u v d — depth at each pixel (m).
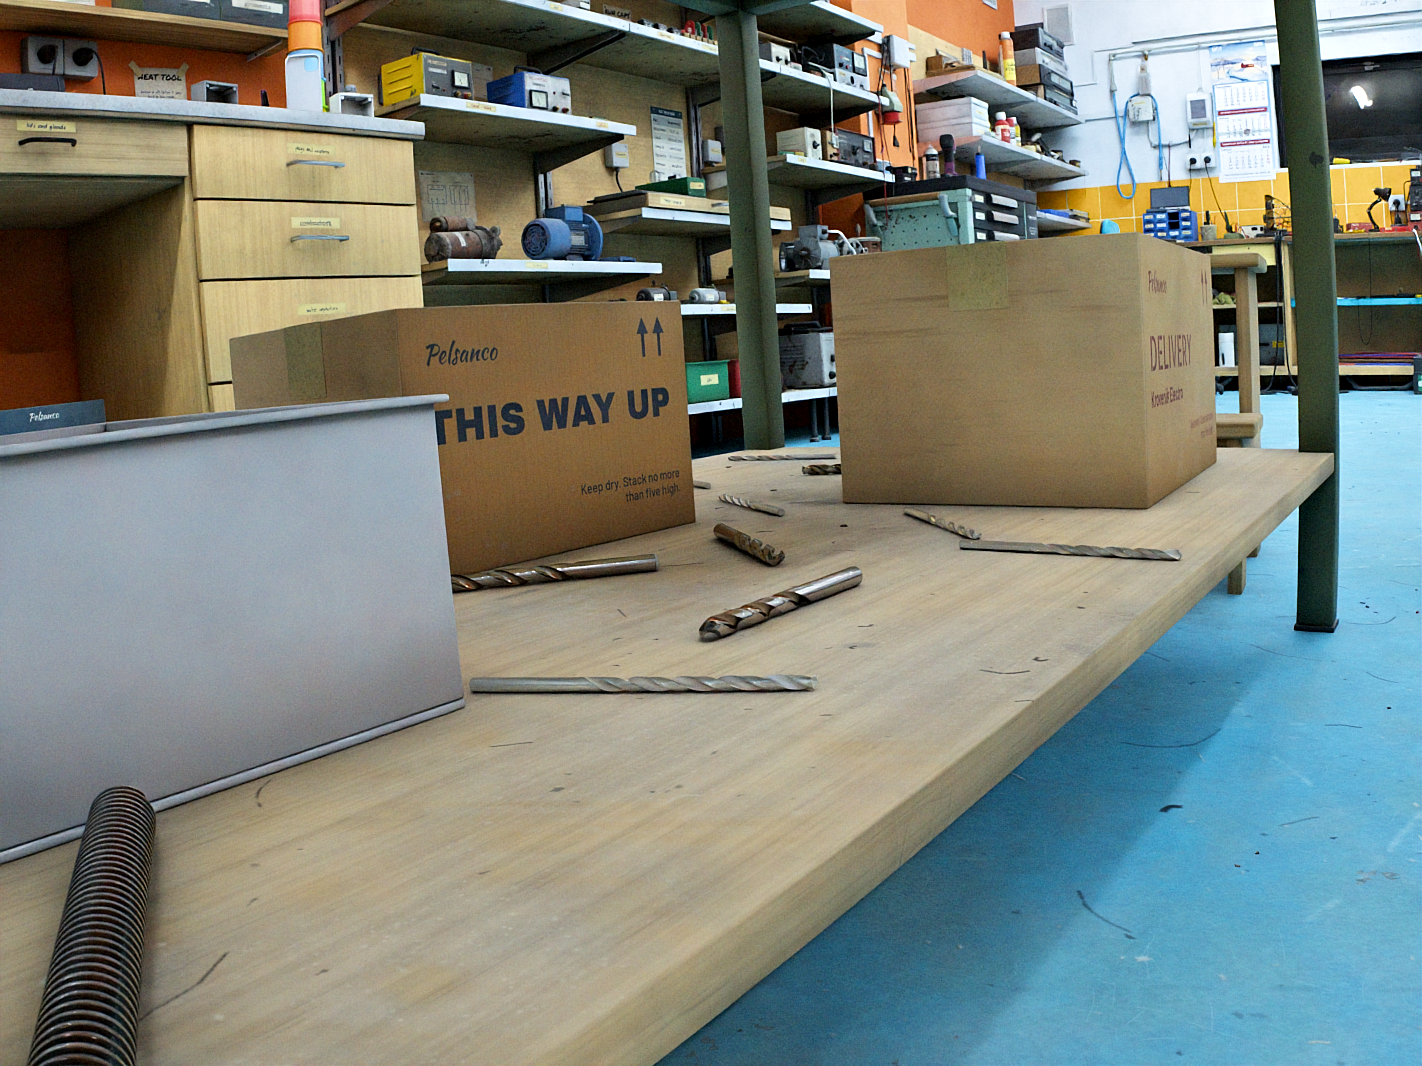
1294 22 1.057
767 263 1.505
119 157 1.888
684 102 4.078
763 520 0.893
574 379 0.801
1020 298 0.848
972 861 0.709
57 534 0.316
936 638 0.505
